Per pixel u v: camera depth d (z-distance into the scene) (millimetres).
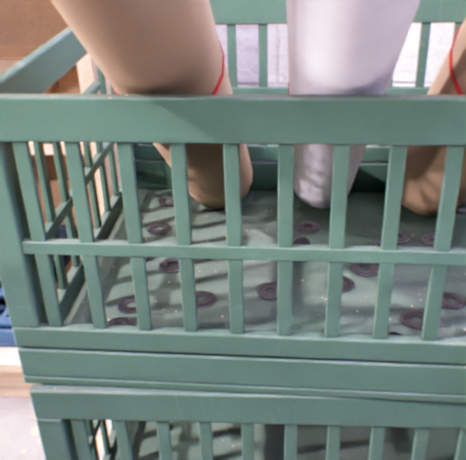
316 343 480
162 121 408
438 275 445
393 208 424
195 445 761
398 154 406
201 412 519
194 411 519
